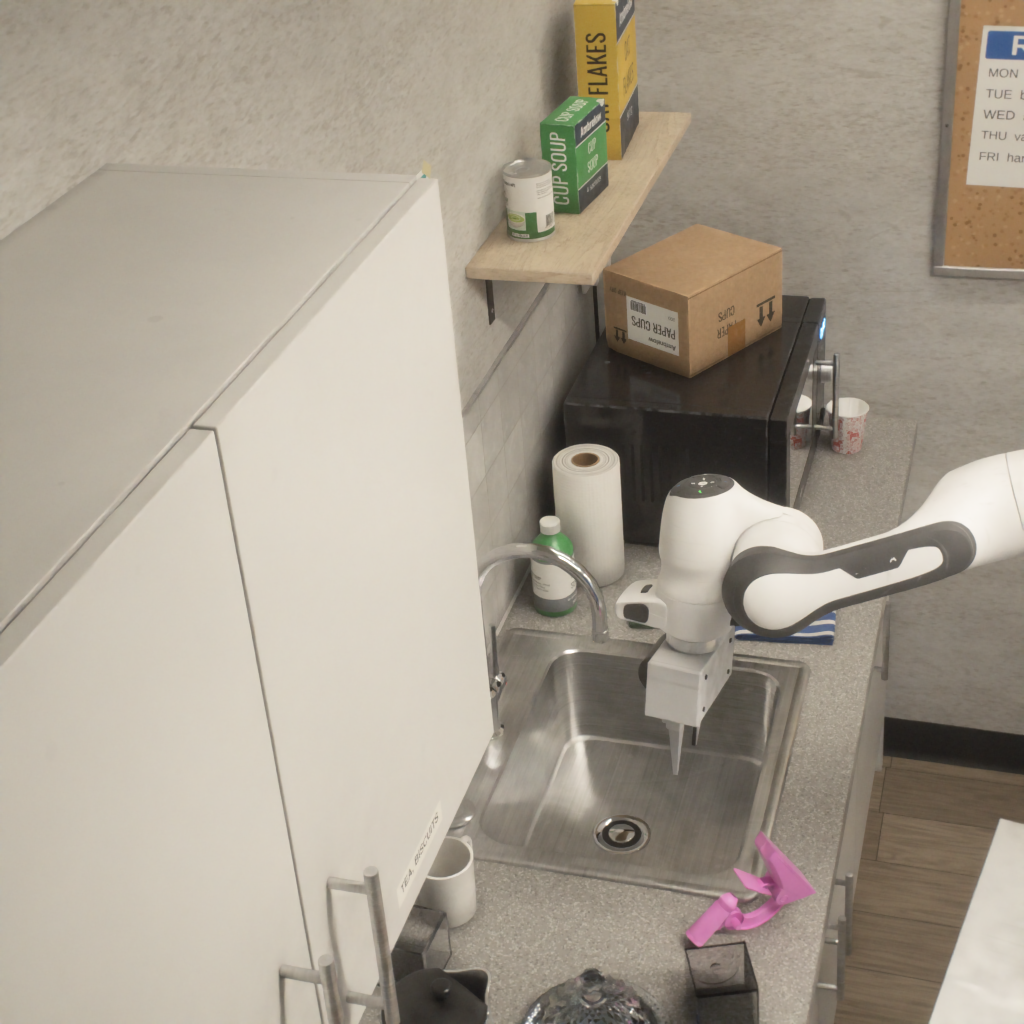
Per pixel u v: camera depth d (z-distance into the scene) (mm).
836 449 3284
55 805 953
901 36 3053
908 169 3172
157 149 1646
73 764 967
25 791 923
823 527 3063
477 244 2612
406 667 1494
